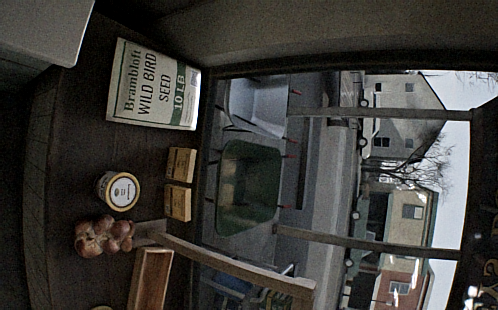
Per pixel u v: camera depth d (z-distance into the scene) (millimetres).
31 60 364
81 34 340
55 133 526
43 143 596
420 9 575
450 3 531
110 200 588
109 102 630
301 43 763
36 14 262
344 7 690
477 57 564
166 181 908
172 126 854
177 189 860
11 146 752
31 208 642
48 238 497
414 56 664
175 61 817
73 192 575
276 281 554
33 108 748
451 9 530
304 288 519
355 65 765
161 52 844
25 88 794
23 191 737
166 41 1091
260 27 833
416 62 660
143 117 715
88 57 593
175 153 896
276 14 807
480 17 487
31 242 639
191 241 993
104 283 642
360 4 666
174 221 948
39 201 581
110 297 654
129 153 753
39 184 589
